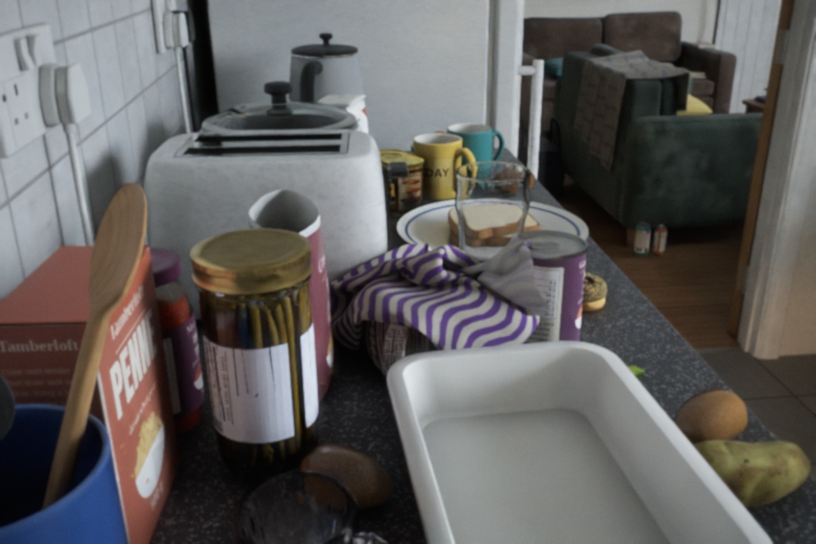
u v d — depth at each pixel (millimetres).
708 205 3542
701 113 4118
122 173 948
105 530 388
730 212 3568
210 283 542
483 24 1537
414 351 723
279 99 1067
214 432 672
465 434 656
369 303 734
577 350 686
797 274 2557
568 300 773
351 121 1067
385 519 568
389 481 568
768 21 6183
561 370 690
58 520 357
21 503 452
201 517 572
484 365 678
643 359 785
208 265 538
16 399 464
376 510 577
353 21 1510
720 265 3424
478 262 796
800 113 2349
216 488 602
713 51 5531
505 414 684
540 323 780
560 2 5964
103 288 423
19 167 637
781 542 544
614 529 548
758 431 668
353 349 787
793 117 2372
